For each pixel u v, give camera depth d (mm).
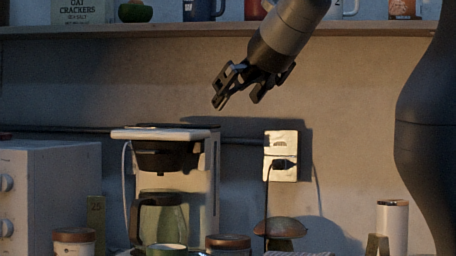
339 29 1906
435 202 993
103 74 2322
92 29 2085
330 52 2127
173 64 2258
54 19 2215
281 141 2120
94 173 2206
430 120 973
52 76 2372
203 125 2028
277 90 2172
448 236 1003
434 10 2044
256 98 1522
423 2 2051
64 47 2358
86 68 2338
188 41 2243
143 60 2284
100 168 2236
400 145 1003
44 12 2375
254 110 2192
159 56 2270
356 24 1883
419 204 1017
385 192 2093
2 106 2426
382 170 2094
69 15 2204
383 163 2093
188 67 2245
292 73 2159
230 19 2206
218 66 2219
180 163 1952
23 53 2400
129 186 2306
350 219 2122
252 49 1399
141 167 1948
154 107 2278
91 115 2336
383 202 1681
